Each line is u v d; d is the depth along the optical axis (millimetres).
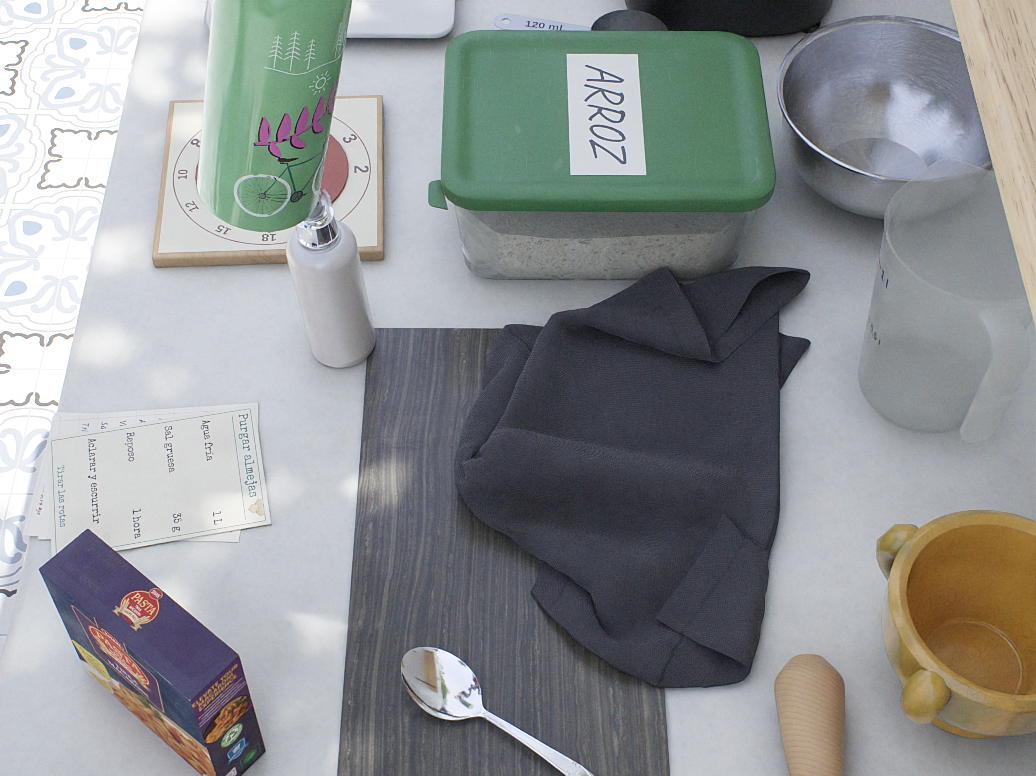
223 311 1189
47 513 1076
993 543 984
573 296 1203
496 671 1006
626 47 1217
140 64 1356
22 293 2168
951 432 1129
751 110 1171
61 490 1086
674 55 1212
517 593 1041
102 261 1218
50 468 1097
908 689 911
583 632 1007
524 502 1060
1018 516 972
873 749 980
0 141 2348
